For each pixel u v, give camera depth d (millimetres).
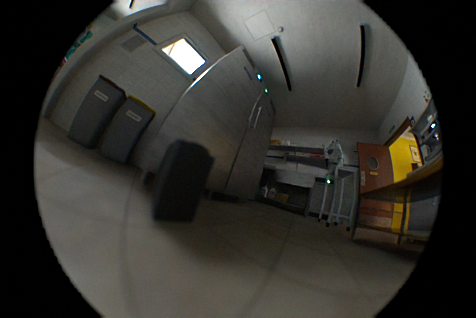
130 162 714
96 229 63
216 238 294
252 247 295
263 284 130
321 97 1585
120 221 133
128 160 632
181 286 82
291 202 1767
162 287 64
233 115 888
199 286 96
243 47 817
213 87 655
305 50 882
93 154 288
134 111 524
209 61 1194
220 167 851
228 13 574
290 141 2820
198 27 760
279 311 58
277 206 2347
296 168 2439
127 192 270
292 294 95
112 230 95
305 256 258
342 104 1409
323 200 1299
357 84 809
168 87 871
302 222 979
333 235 547
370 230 717
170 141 499
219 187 869
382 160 952
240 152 1050
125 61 365
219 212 616
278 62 1308
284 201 1856
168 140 488
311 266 192
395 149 775
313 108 1970
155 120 865
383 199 319
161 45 571
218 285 110
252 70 1032
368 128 1377
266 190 2215
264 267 192
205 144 701
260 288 118
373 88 633
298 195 2158
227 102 801
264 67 1514
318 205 1399
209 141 725
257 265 198
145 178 460
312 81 1369
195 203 345
